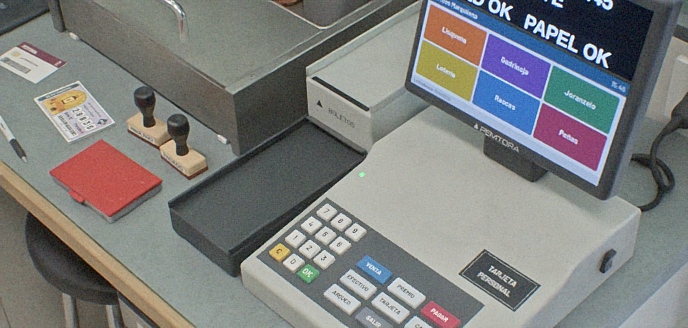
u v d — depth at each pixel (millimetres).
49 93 1389
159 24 1338
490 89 1080
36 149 1312
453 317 1021
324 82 1226
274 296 1083
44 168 1285
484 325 1016
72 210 1229
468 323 1020
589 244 1054
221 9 1357
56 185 1262
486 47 1070
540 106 1043
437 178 1134
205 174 1266
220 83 1244
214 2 1370
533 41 1029
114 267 1159
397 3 1361
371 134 1196
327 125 1250
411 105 1225
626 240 1100
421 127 1197
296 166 1216
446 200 1119
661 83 1275
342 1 1424
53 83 1410
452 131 1190
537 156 1061
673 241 1157
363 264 1078
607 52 976
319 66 1240
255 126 1274
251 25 1328
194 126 1333
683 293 1228
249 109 1253
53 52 1463
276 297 1081
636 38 952
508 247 1072
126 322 1212
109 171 1253
